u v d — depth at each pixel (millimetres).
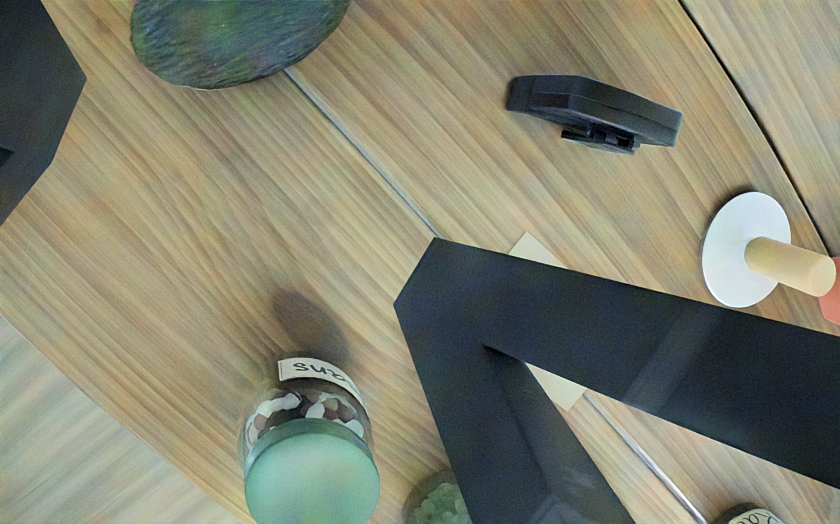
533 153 341
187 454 332
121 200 298
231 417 334
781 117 373
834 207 399
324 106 313
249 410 287
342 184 322
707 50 352
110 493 380
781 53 364
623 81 344
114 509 383
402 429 358
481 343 70
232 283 320
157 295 312
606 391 55
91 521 381
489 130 333
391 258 336
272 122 308
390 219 331
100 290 304
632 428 394
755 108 368
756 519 410
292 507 260
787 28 362
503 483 61
